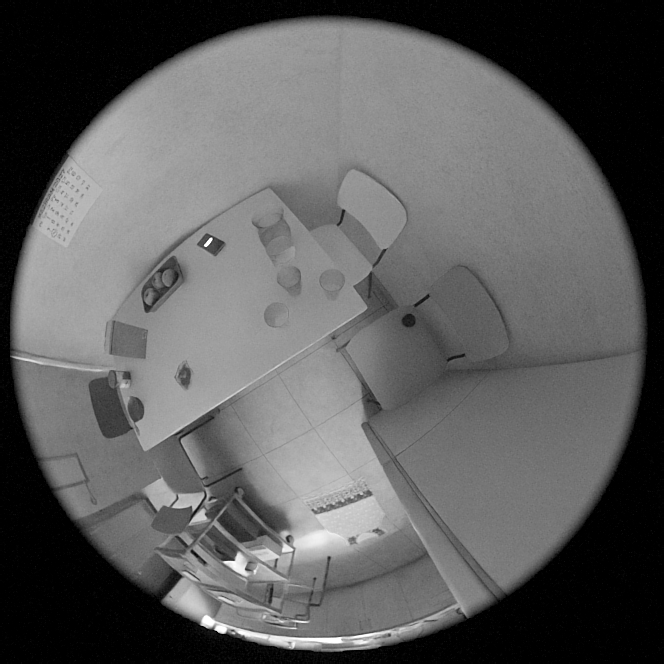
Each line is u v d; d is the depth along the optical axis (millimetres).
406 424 798
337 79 274
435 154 361
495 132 146
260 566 548
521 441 253
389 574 807
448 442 484
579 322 203
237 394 1257
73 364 453
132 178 259
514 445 263
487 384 590
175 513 505
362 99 334
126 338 472
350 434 1203
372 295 1372
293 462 1167
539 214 206
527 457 201
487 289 534
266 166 616
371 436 908
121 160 160
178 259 654
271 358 575
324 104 401
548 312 315
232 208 694
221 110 259
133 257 529
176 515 490
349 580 839
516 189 225
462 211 442
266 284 618
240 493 1042
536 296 342
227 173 541
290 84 258
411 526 1012
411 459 533
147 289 561
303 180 804
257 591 708
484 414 464
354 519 1054
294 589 776
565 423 158
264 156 561
